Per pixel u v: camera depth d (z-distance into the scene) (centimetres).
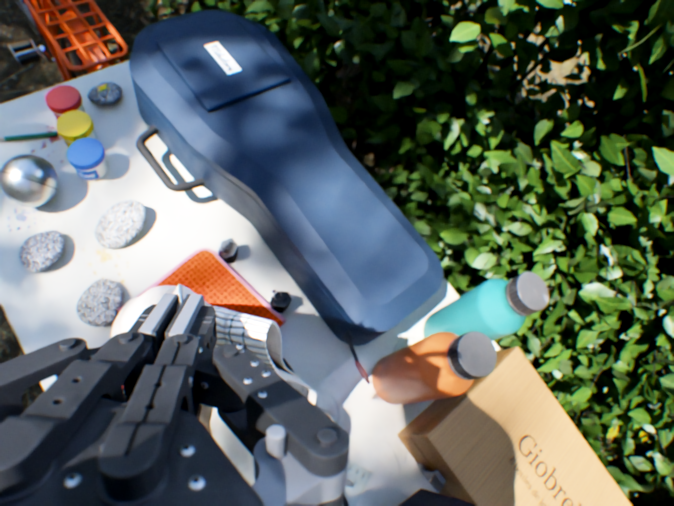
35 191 47.3
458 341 37.2
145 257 53.2
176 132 51.3
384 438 52.2
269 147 51.3
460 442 45.3
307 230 48.4
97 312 46.6
